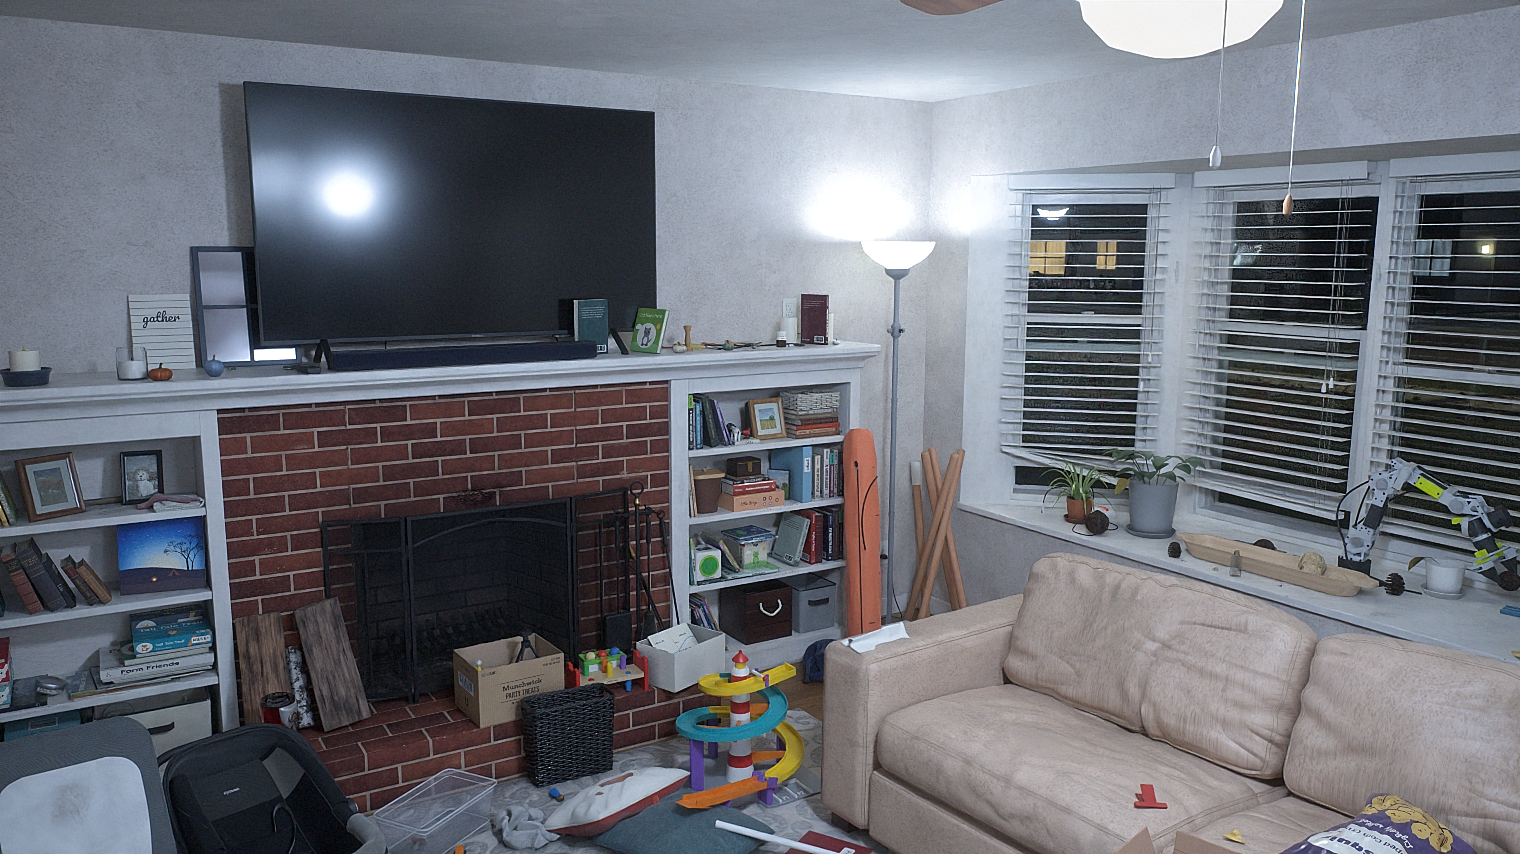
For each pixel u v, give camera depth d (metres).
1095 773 2.809
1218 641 2.975
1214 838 2.501
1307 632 2.888
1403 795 2.530
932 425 5.360
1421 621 3.563
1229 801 2.760
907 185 5.166
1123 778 2.774
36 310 3.457
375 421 3.761
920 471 5.449
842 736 3.310
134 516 3.404
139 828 2.716
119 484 3.627
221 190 3.680
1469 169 3.770
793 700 4.416
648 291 4.350
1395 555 4.187
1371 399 4.197
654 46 3.776
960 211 5.075
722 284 4.723
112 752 2.798
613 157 4.198
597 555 4.268
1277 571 3.978
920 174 5.197
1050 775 2.810
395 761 3.537
